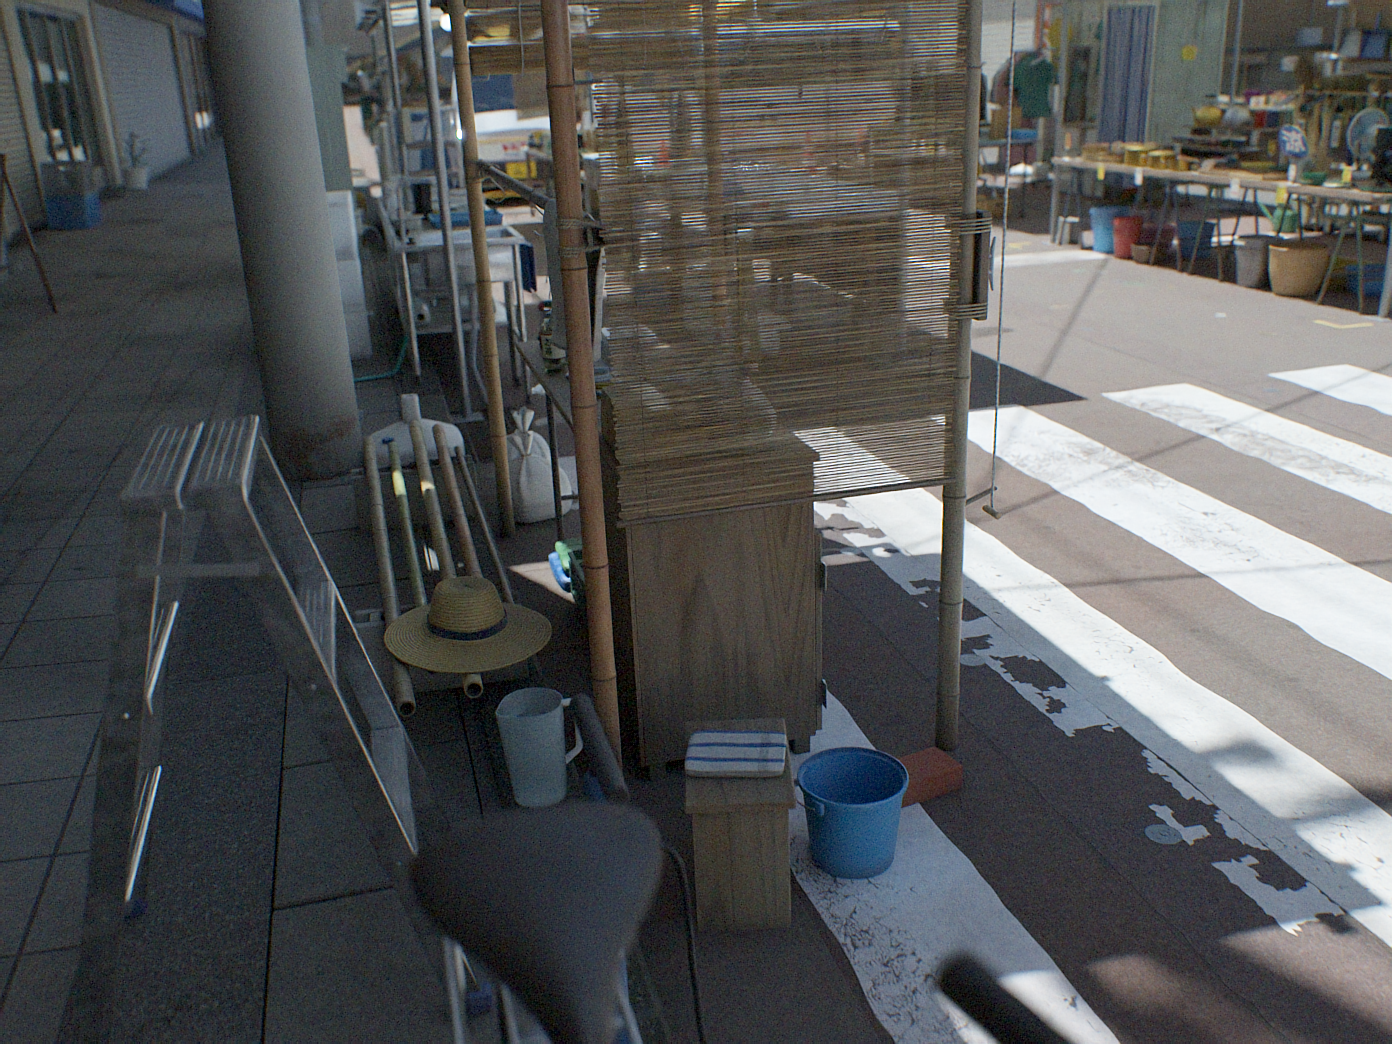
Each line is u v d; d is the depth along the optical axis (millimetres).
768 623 2784
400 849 1847
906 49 2306
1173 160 8633
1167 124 11836
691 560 2684
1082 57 13713
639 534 2632
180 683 3084
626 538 2628
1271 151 8461
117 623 1652
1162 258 9152
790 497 2543
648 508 2618
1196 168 8767
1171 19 11503
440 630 2656
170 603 2020
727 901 2328
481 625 2650
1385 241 9575
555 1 2167
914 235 2429
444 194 5539
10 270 9164
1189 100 11813
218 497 1642
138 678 1680
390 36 7260
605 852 928
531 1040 1108
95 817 1715
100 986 1784
